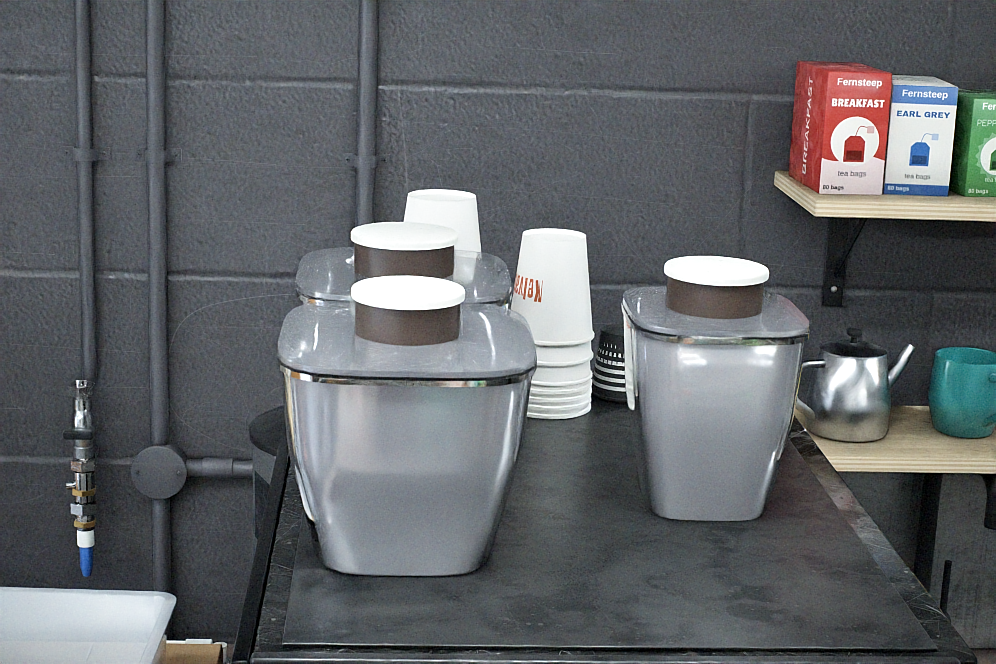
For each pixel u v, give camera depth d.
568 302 1.487
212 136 1.913
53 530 2.016
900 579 1.178
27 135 1.901
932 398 1.925
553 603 1.110
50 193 1.918
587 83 1.923
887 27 1.927
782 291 1.996
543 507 1.286
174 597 2.046
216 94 1.902
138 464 1.970
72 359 1.967
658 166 1.951
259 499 1.795
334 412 1.089
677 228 1.970
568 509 1.284
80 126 1.882
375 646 1.040
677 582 1.152
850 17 1.922
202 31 1.884
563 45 1.911
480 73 1.913
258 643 1.042
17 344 1.959
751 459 1.249
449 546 1.135
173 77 1.895
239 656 1.027
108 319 1.958
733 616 1.100
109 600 2.042
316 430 1.097
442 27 1.898
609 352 1.561
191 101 1.902
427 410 1.089
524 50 1.910
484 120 1.927
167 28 1.881
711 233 1.974
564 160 1.943
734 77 1.931
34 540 2.018
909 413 2.005
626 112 1.934
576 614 1.094
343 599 1.104
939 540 2.080
